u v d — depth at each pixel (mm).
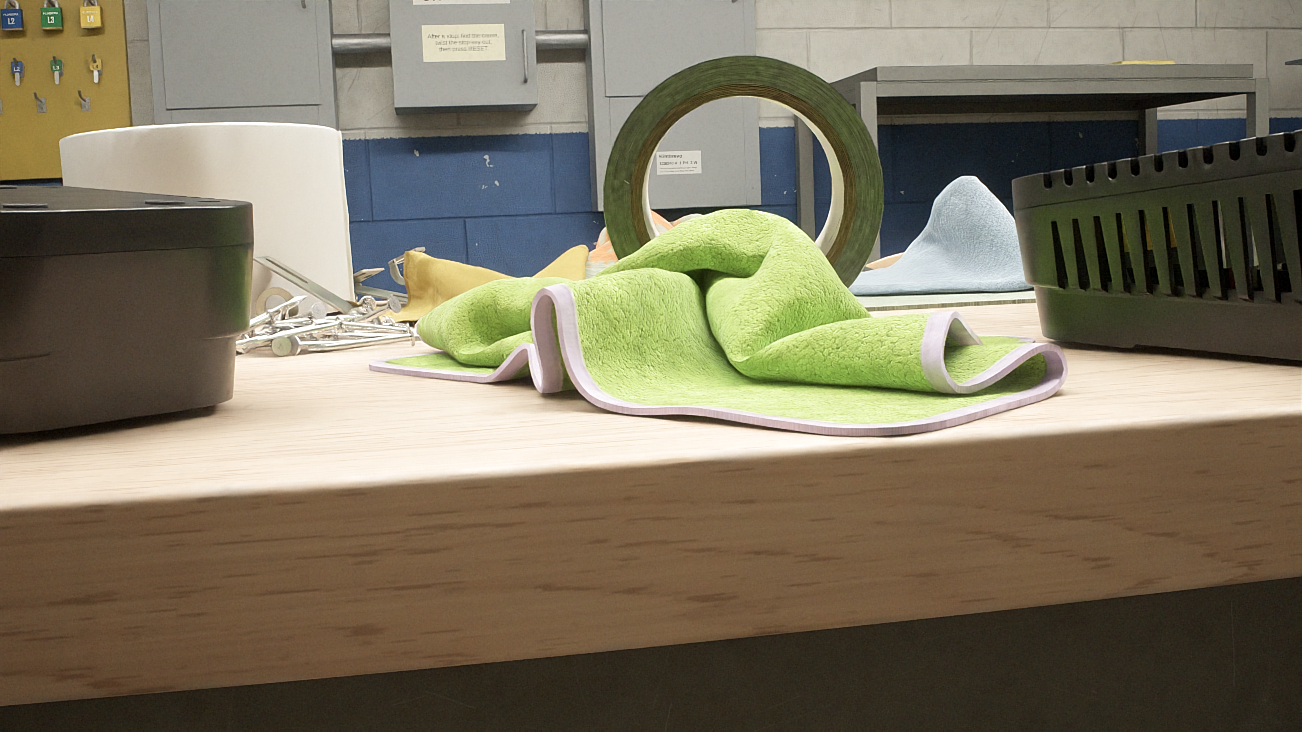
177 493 234
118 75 2629
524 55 2607
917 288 650
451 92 2617
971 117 3004
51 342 290
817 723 305
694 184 2792
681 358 348
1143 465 269
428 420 307
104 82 2625
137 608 234
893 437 260
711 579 254
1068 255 393
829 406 291
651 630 253
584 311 324
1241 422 273
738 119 2795
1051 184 403
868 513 259
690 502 252
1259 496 276
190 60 2567
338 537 240
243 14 2576
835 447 257
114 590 233
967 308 583
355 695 284
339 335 517
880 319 317
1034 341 414
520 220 2835
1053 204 395
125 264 300
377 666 244
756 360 331
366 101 2746
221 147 650
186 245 311
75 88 2616
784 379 333
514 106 2689
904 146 2981
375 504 240
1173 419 271
